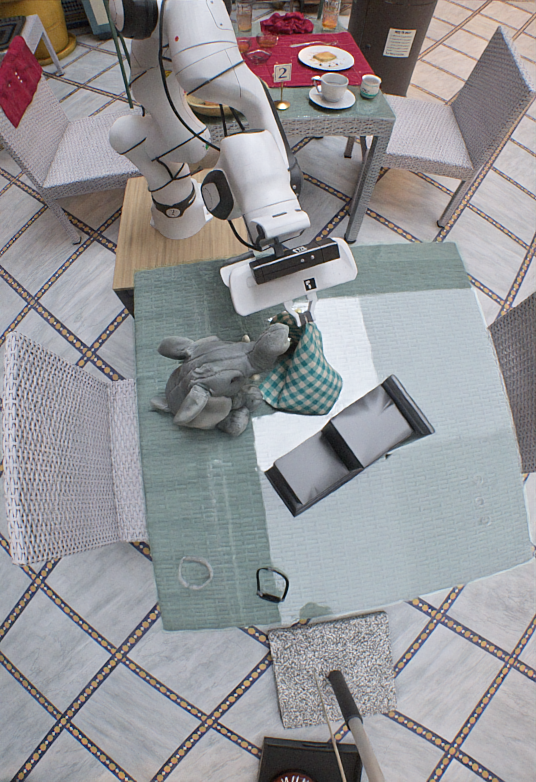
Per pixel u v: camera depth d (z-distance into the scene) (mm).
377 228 1804
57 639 1288
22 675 1231
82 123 1463
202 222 1095
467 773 1138
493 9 2635
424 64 2287
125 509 1027
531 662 1255
